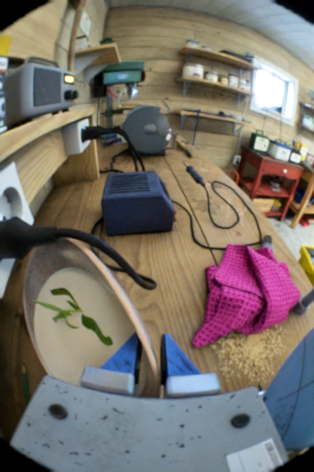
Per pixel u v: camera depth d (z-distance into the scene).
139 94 1.155
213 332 0.199
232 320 0.197
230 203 0.456
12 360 0.134
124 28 0.601
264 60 0.828
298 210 1.727
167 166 0.623
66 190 0.482
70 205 0.421
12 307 0.202
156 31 0.673
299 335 0.188
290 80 0.959
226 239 0.351
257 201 1.738
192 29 0.655
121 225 0.325
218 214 0.413
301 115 1.273
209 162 0.695
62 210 0.404
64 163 0.467
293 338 0.187
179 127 1.428
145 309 0.238
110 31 0.601
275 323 0.195
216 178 0.572
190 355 0.188
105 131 0.331
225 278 0.250
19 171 0.163
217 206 0.439
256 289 0.223
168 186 0.503
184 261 0.306
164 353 0.080
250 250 0.279
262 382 0.145
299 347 0.069
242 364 0.172
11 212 0.130
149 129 0.560
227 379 0.158
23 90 0.129
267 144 1.420
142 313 0.233
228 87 0.986
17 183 0.119
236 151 1.651
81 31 0.291
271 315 0.187
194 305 0.245
